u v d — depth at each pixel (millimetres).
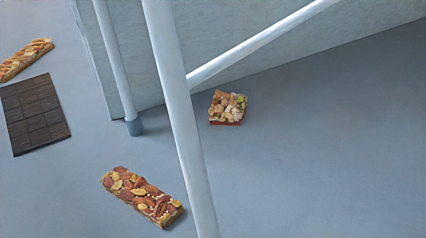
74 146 838
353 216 712
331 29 987
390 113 861
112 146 834
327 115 865
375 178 760
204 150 818
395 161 783
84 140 847
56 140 845
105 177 766
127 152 822
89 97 928
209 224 444
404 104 876
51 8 1166
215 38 893
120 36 822
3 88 948
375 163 782
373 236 687
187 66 894
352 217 711
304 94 907
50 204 752
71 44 1055
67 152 828
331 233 694
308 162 789
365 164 781
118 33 819
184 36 868
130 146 832
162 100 902
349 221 707
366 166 778
